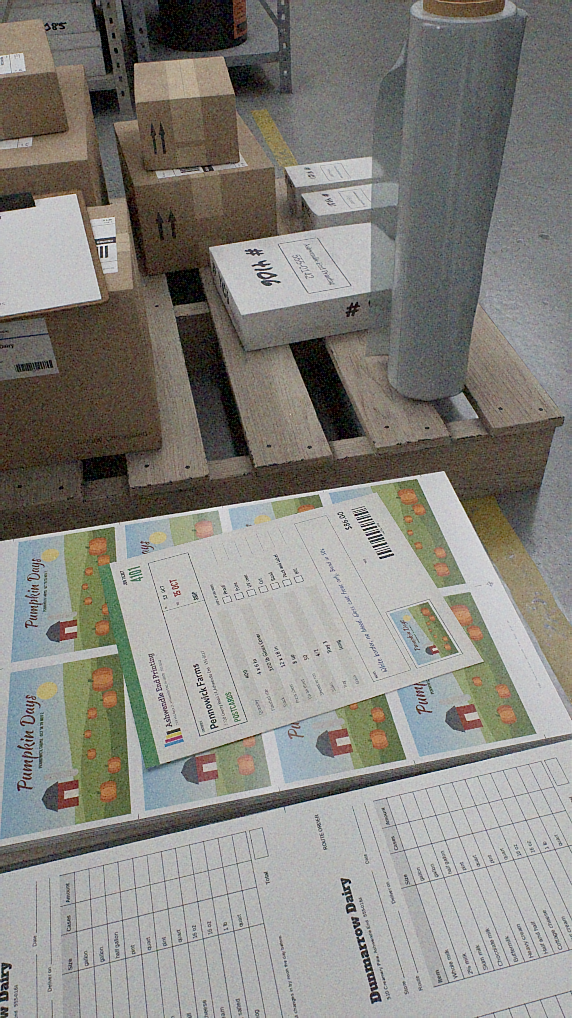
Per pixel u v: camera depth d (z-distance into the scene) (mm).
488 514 1169
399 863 536
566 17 3050
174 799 586
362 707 635
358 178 1550
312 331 1254
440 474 827
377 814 560
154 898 526
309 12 3246
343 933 506
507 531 1143
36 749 620
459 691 642
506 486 1189
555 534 1136
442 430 1090
